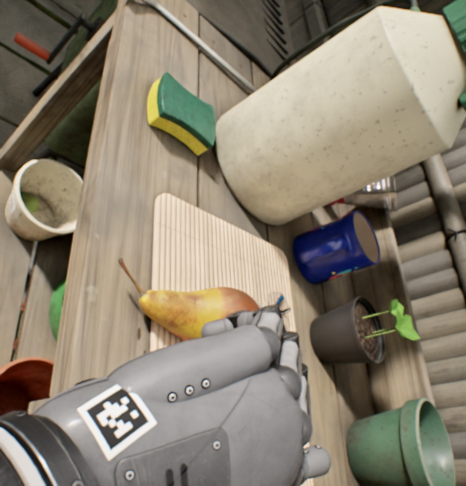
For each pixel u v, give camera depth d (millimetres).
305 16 1402
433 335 812
